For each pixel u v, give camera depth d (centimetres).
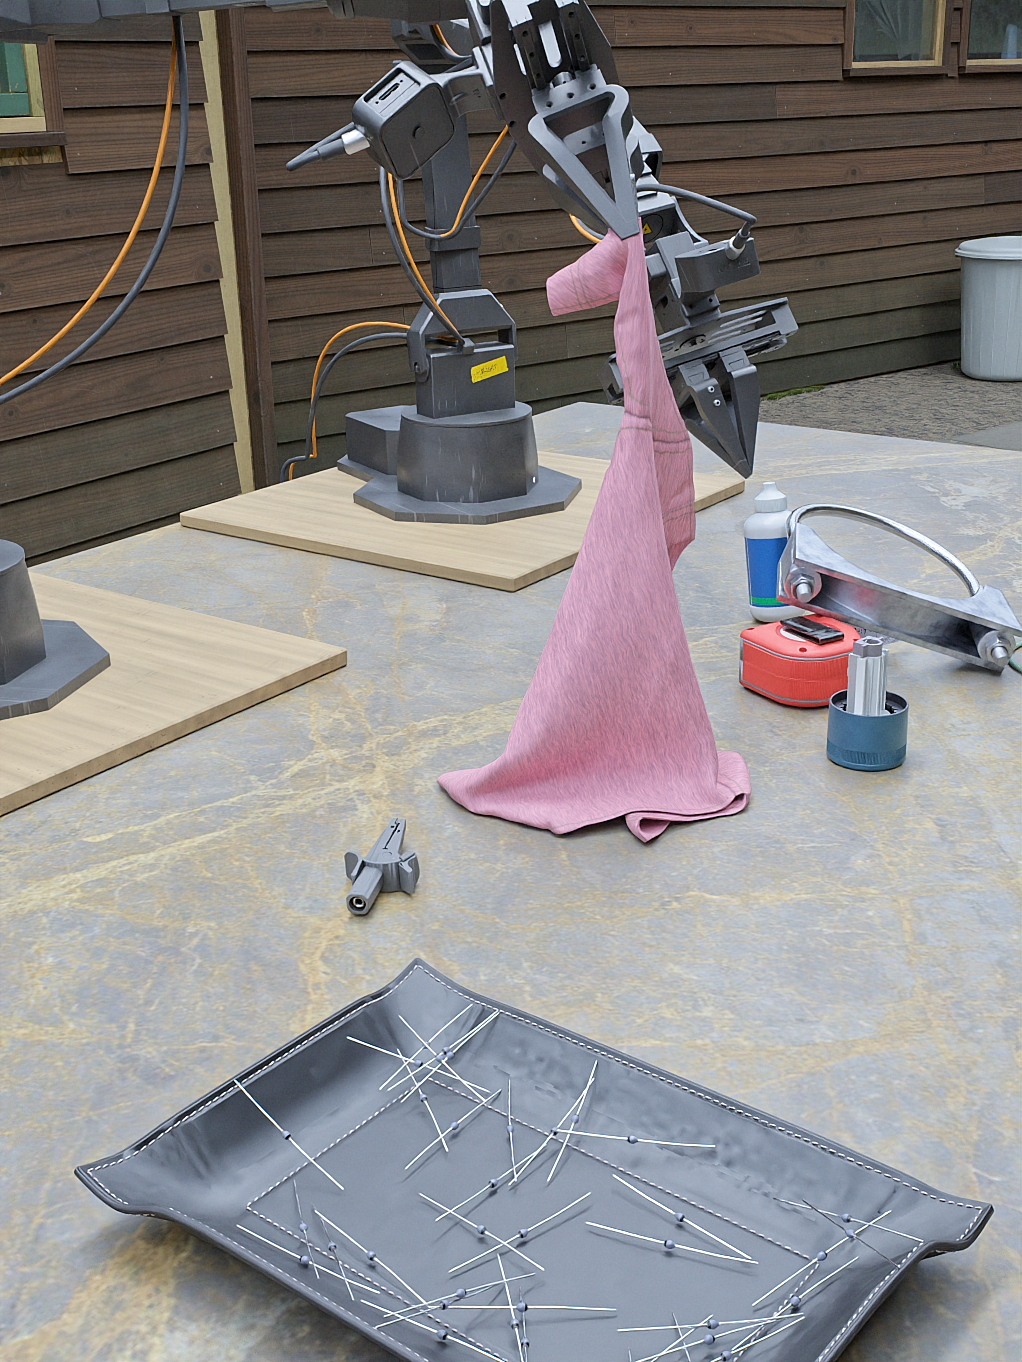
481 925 77.4
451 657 113.4
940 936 75.4
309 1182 59.0
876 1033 67.9
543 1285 53.7
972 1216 54.3
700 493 150.6
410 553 133.9
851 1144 60.9
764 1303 52.7
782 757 95.5
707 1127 59.9
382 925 77.6
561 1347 51.1
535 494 148.1
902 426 558.2
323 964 74.3
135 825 88.8
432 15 91.8
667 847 84.7
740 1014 69.5
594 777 89.3
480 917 78.1
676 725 88.1
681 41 540.4
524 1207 57.4
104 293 333.5
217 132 354.8
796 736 98.4
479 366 146.5
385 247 493.1
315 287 482.5
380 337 149.8
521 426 146.2
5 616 103.5
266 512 147.8
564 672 86.1
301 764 96.2
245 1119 60.6
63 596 124.8
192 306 355.0
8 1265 55.8
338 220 480.3
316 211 475.5
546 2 79.5
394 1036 66.6
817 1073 65.3
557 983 72.3
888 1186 56.1
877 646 92.2
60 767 93.4
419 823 88.2
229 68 350.2
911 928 76.1
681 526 93.8
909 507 149.1
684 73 545.3
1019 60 649.5
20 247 316.0
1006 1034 67.6
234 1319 53.1
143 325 344.3
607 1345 51.1
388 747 98.3
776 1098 63.8
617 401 118.6
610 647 85.9
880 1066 65.7
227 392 369.4
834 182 602.6
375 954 75.1
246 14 446.4
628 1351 49.9
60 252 323.8
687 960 73.9
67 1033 69.4
